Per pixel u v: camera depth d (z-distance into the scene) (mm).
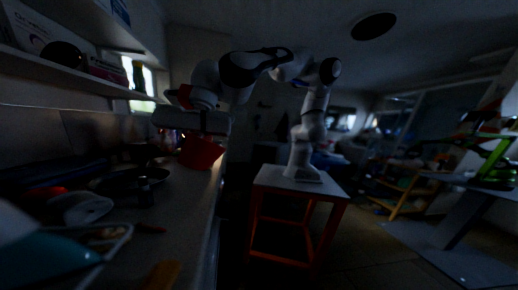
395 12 1033
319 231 1258
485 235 1373
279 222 1119
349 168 3547
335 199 595
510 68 1103
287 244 1092
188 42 1412
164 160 744
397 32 1244
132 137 955
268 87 2621
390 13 1036
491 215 1518
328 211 1581
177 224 296
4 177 342
